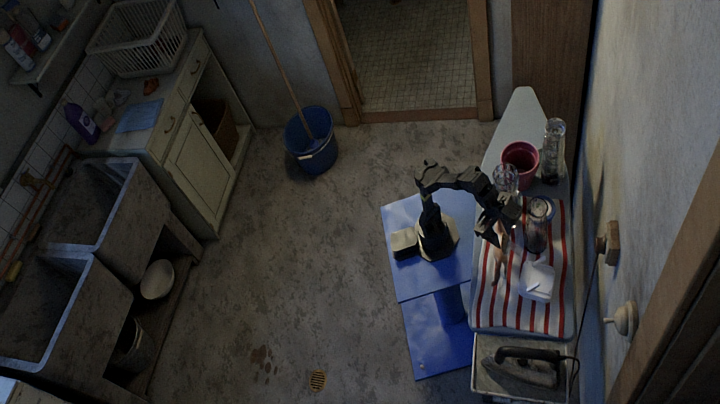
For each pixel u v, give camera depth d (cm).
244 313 300.6
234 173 349.1
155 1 307.3
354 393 254.5
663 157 91.9
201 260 332.9
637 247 112.0
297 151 346.2
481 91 298.1
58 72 278.8
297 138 345.6
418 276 200.6
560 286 162.1
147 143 269.3
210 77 342.8
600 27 173.3
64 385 233.1
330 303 285.4
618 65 138.3
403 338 261.1
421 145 322.9
